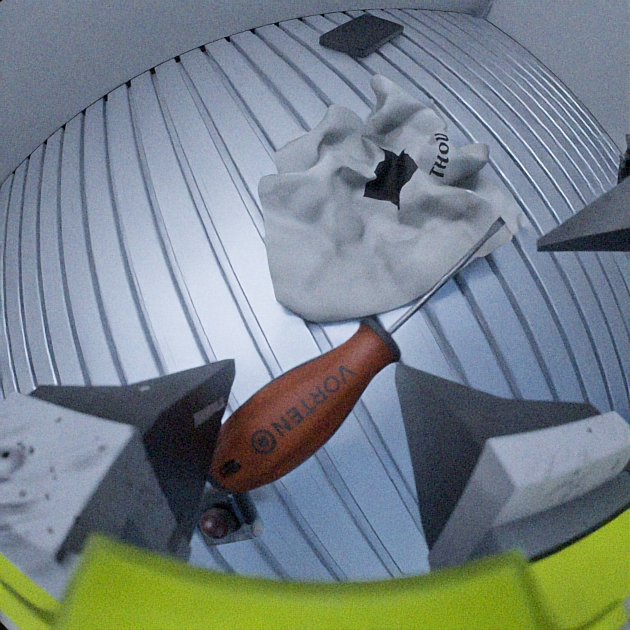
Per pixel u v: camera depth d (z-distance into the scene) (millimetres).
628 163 59
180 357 226
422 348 232
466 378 229
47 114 247
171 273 243
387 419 221
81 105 283
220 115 279
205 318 233
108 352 225
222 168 263
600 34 170
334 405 86
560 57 303
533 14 270
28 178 268
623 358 233
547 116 311
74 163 269
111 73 270
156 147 270
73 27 151
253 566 191
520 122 295
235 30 317
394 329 99
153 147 270
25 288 234
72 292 235
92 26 173
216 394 82
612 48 170
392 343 91
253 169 262
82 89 259
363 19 317
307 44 315
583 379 229
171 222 250
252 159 265
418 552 196
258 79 293
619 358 236
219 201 255
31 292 234
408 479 211
